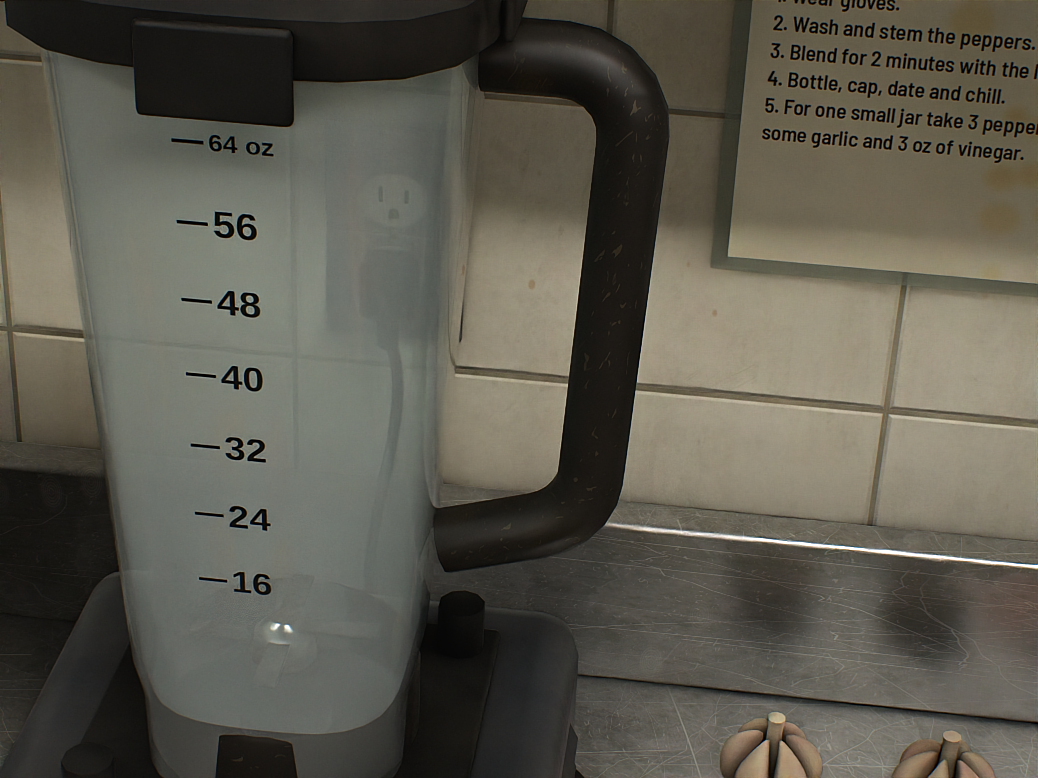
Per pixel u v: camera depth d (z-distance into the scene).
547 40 0.636
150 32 0.575
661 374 1.093
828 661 1.130
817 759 1.058
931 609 1.107
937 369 1.073
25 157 1.077
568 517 0.712
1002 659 1.116
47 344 1.129
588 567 1.120
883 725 1.129
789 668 1.135
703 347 1.082
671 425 1.107
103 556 1.154
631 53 0.641
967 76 0.992
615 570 1.118
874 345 1.070
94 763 0.727
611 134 0.645
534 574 1.126
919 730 1.127
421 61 0.585
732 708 1.137
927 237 1.033
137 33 0.575
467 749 0.772
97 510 1.140
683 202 1.045
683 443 1.111
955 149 1.010
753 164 1.026
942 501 1.109
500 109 1.033
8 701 1.118
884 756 1.107
